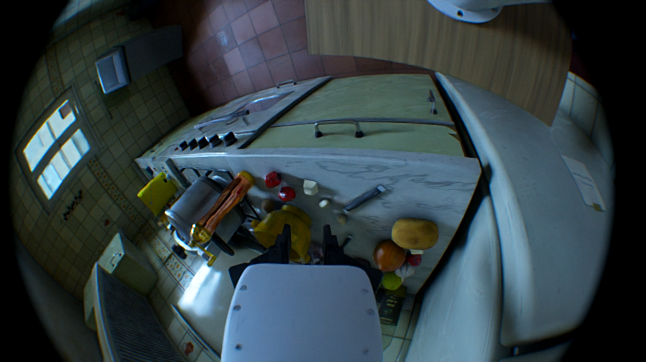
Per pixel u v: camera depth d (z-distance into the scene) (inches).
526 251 3.57
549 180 4.48
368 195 12.30
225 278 31.98
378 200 12.52
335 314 3.66
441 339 8.38
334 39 8.46
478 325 4.82
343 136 15.37
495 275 5.29
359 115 17.89
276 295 4.18
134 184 54.09
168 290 32.97
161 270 38.29
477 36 4.61
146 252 45.55
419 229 10.83
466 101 13.00
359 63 34.63
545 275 2.39
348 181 12.56
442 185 9.26
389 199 11.99
